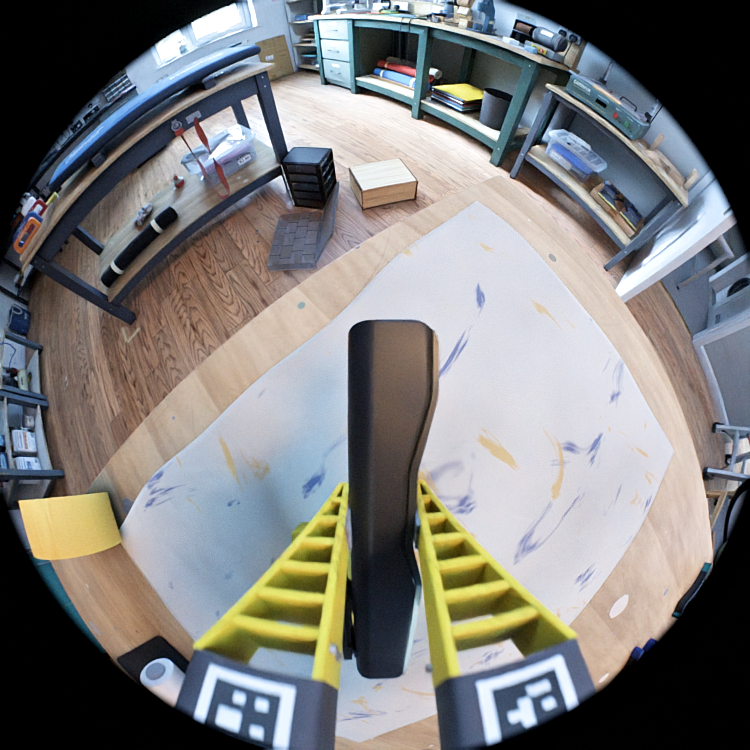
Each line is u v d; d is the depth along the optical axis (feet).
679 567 0.446
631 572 0.491
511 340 0.675
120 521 0.545
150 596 0.485
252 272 3.899
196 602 0.498
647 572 0.477
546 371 0.656
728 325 2.393
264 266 3.920
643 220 3.213
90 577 0.459
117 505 0.557
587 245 4.142
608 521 0.550
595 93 1.629
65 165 1.081
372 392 0.233
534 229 0.771
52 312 3.936
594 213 3.438
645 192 3.007
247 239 4.058
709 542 0.437
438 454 0.613
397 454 0.234
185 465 0.597
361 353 0.236
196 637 0.456
